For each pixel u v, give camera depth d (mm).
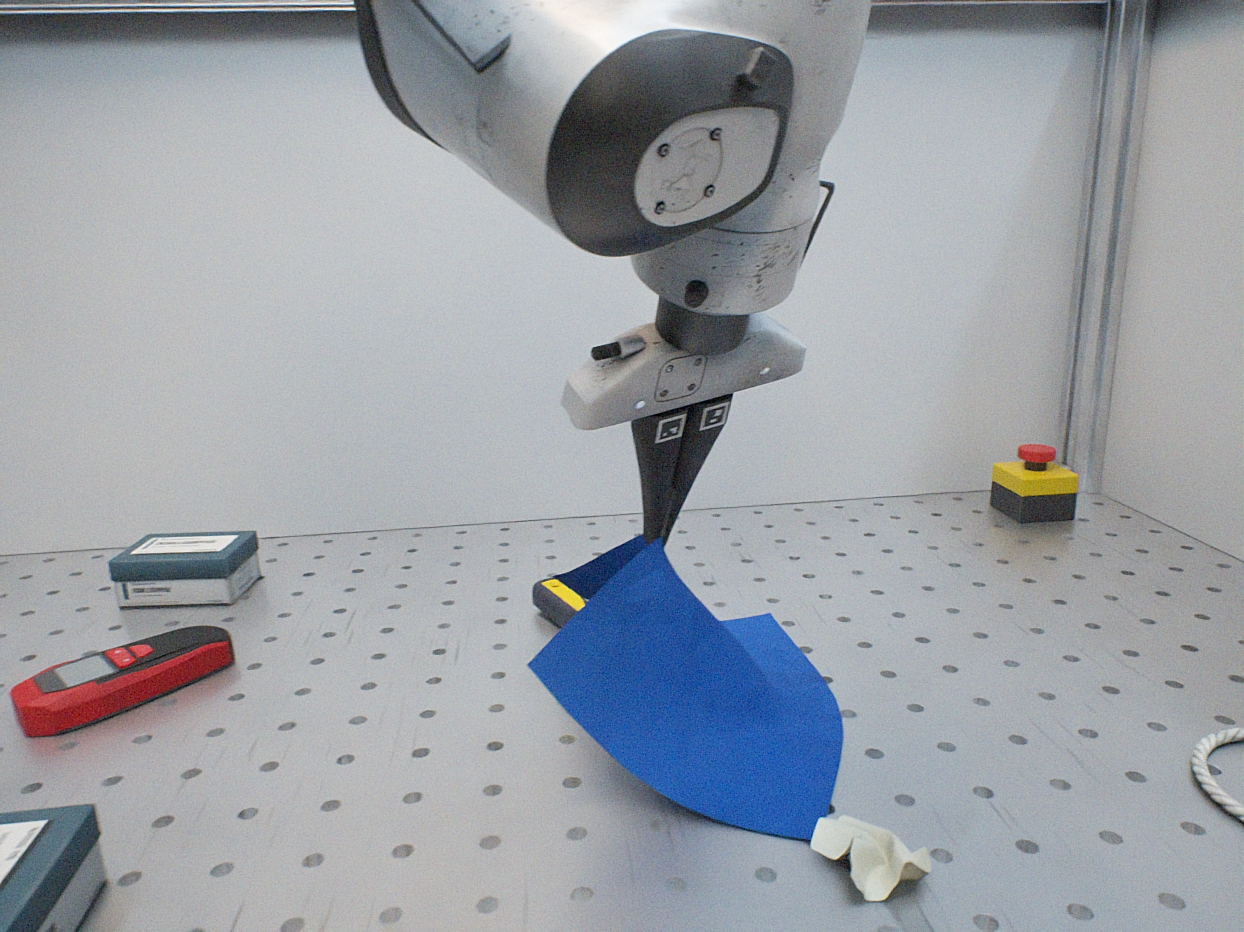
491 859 512
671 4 314
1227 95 876
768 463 1095
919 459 1116
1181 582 849
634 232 337
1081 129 1029
